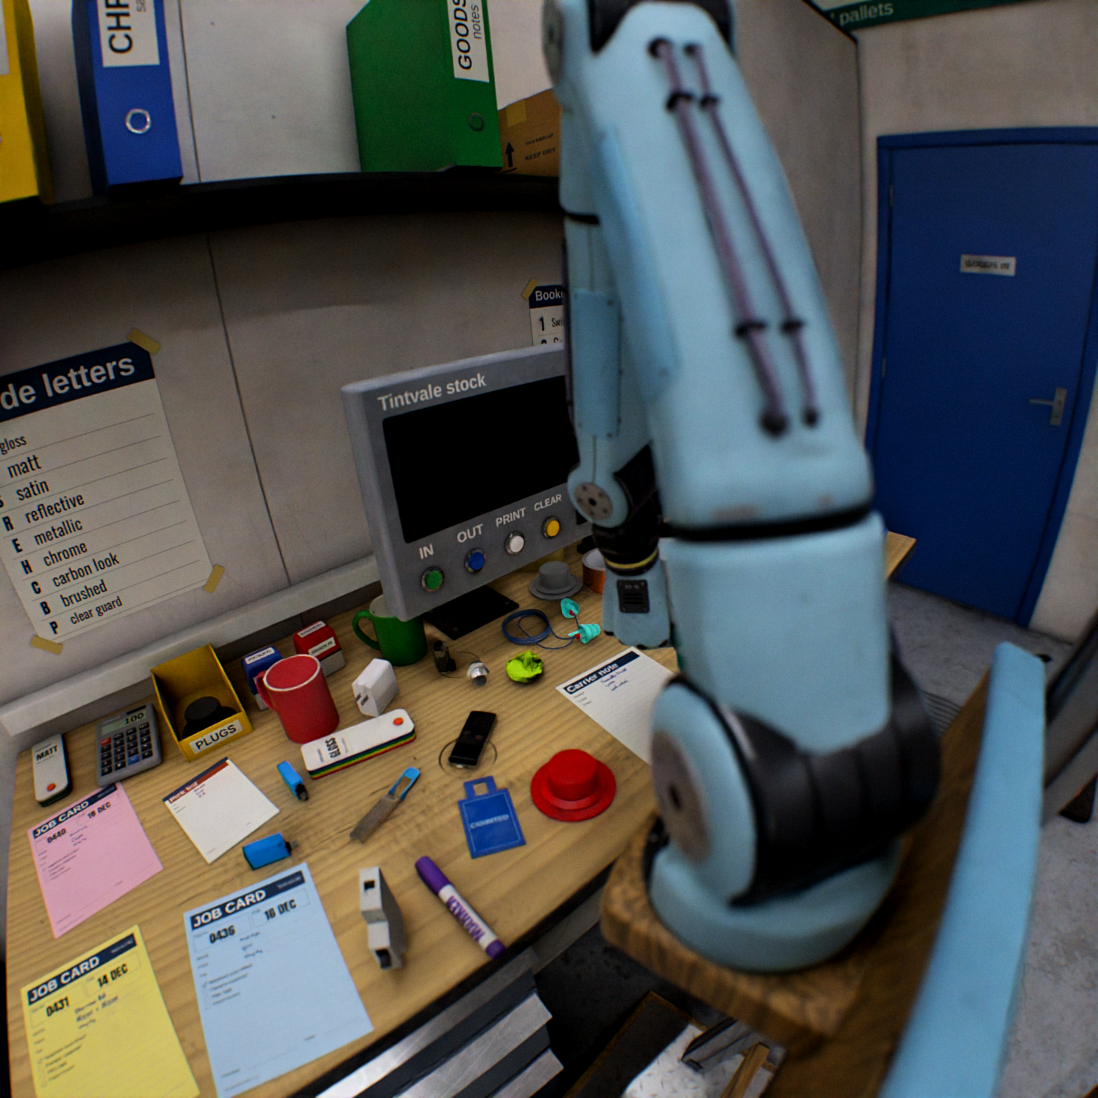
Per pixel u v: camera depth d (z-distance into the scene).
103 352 0.658
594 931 1.251
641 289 0.239
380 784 0.646
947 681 1.878
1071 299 1.563
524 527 0.830
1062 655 1.864
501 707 0.764
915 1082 0.123
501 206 0.953
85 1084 0.300
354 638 0.947
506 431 0.760
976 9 1.359
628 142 0.232
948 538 2.275
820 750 0.213
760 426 0.210
